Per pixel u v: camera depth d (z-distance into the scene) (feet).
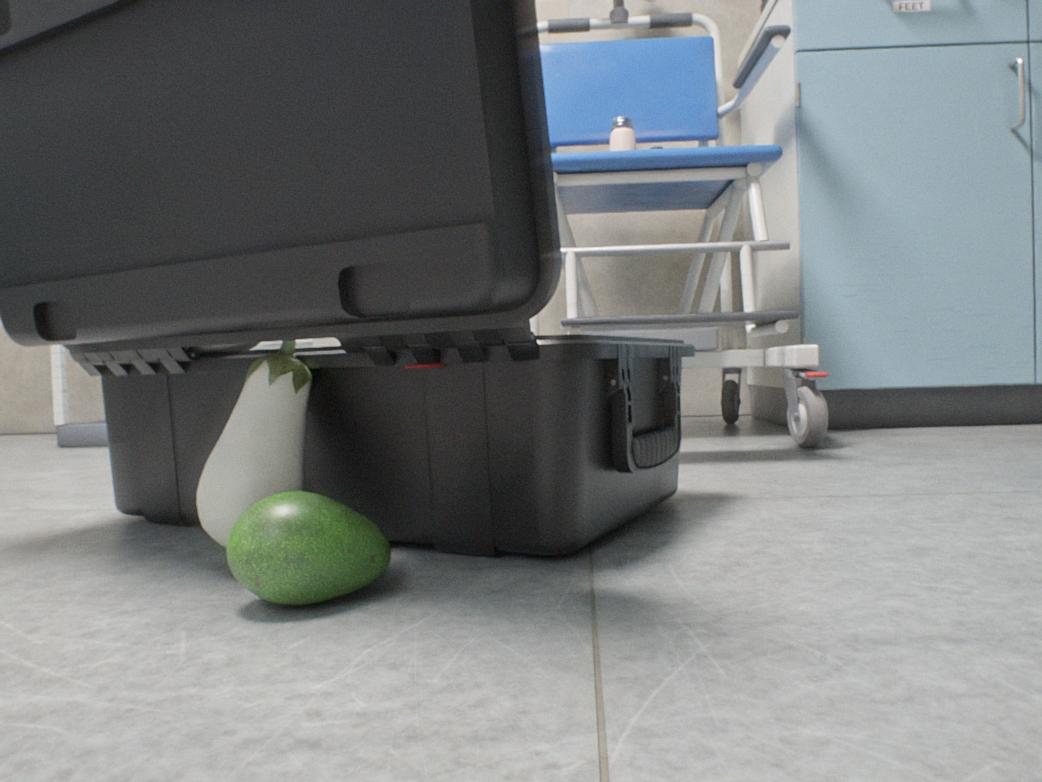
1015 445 3.816
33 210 2.115
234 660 1.273
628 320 3.422
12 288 2.190
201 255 1.862
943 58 4.683
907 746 0.917
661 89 5.548
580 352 1.779
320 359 2.039
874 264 4.763
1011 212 4.691
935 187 4.718
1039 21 4.633
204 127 1.768
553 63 5.623
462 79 1.455
